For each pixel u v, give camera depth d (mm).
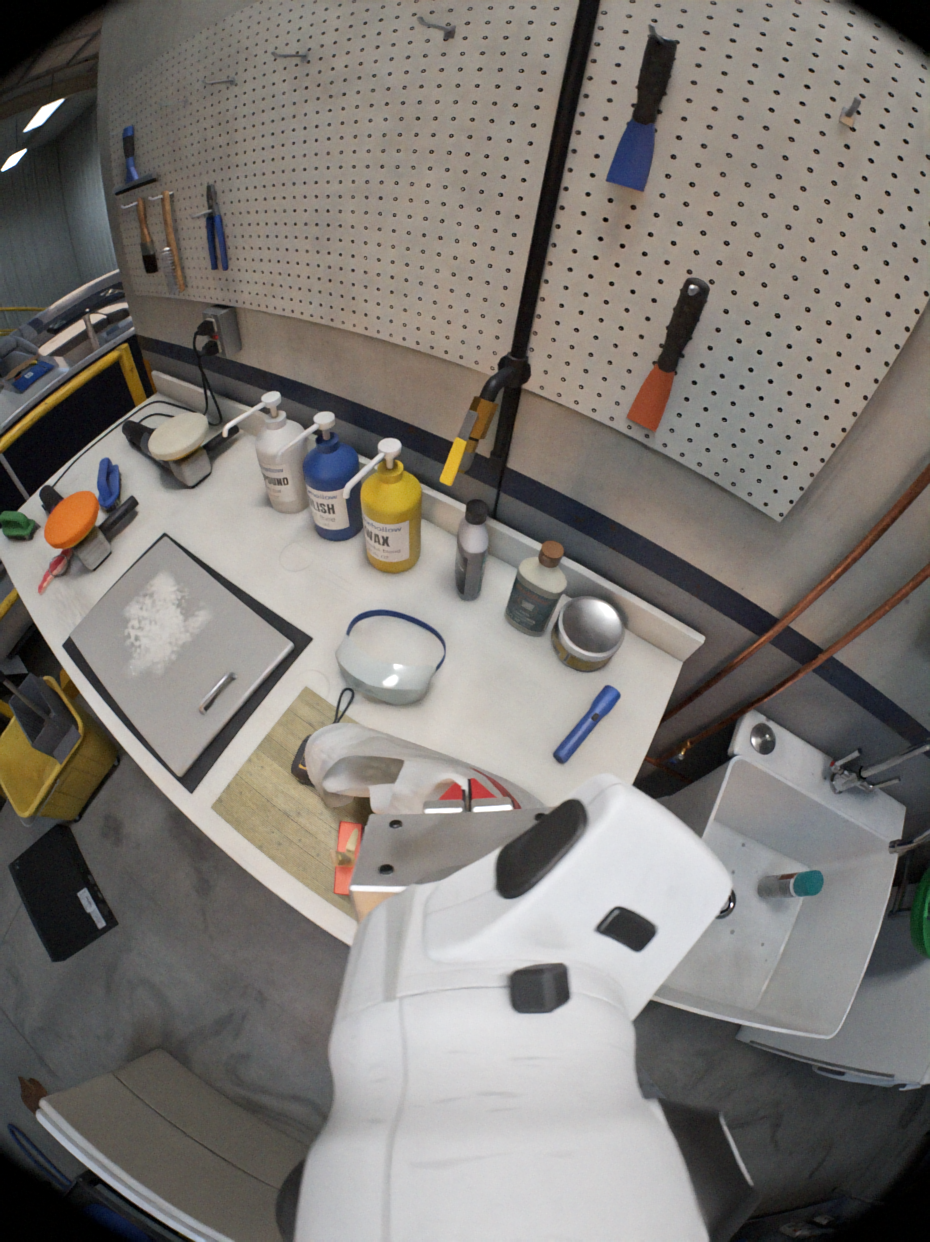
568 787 689
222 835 582
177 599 753
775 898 894
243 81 267
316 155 389
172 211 538
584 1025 76
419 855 181
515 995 76
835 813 729
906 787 700
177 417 841
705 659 824
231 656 713
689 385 461
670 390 468
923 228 155
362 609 810
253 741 667
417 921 112
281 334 747
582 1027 76
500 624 826
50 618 708
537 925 97
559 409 611
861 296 261
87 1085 374
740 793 863
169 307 821
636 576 774
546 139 295
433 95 278
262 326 751
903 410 325
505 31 176
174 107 303
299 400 880
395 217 449
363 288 568
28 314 5296
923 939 481
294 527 888
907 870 736
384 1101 55
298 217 493
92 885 1069
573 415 606
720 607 713
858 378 327
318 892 562
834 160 164
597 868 102
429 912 111
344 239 505
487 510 687
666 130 233
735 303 355
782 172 210
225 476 947
